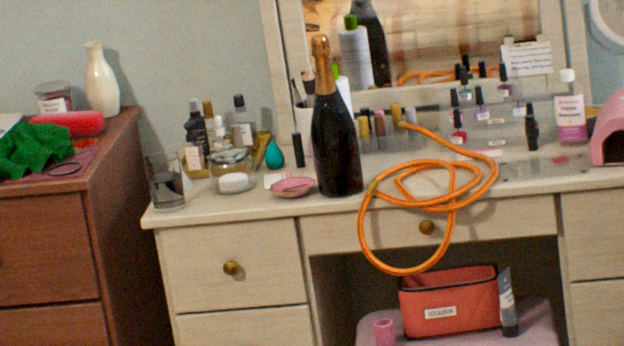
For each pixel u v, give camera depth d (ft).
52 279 11.865
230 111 12.981
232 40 12.796
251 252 11.696
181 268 11.796
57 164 11.822
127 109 12.912
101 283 11.897
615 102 11.511
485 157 11.706
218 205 11.705
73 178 11.596
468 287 11.614
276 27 12.387
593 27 12.446
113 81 12.718
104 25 12.874
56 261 11.816
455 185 11.329
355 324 13.440
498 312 11.678
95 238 11.790
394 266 13.241
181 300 11.876
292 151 12.537
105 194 12.080
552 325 11.755
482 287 11.616
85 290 11.863
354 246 11.594
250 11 12.706
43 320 11.977
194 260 11.765
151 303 12.977
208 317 11.894
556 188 11.240
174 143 13.119
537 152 11.796
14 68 13.070
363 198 11.382
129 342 12.315
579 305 11.544
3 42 13.012
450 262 13.176
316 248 11.631
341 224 11.552
